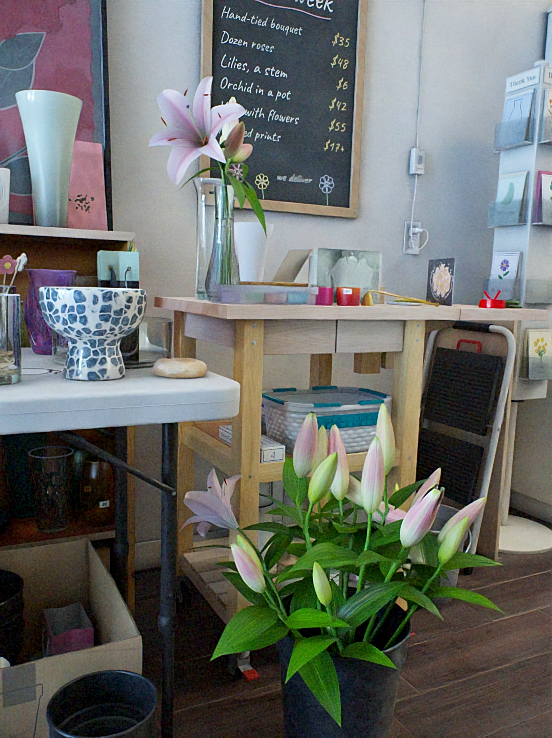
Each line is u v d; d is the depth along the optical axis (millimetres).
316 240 2136
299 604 1094
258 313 1305
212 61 1889
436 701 1420
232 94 1930
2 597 1382
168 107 1245
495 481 2131
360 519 2365
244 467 1362
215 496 1296
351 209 2160
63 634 1354
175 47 1843
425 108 2260
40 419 858
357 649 1020
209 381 1020
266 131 1995
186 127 1266
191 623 1709
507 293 2209
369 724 1104
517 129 2150
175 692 1422
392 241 2274
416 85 2230
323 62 2050
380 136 2193
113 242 1633
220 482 2099
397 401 1562
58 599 1480
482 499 1205
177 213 1912
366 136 2168
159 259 1907
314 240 2133
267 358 2114
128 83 1799
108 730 1030
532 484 2580
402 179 2257
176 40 1842
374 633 1237
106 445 1845
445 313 1526
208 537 2093
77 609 1486
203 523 1329
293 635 1191
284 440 1473
